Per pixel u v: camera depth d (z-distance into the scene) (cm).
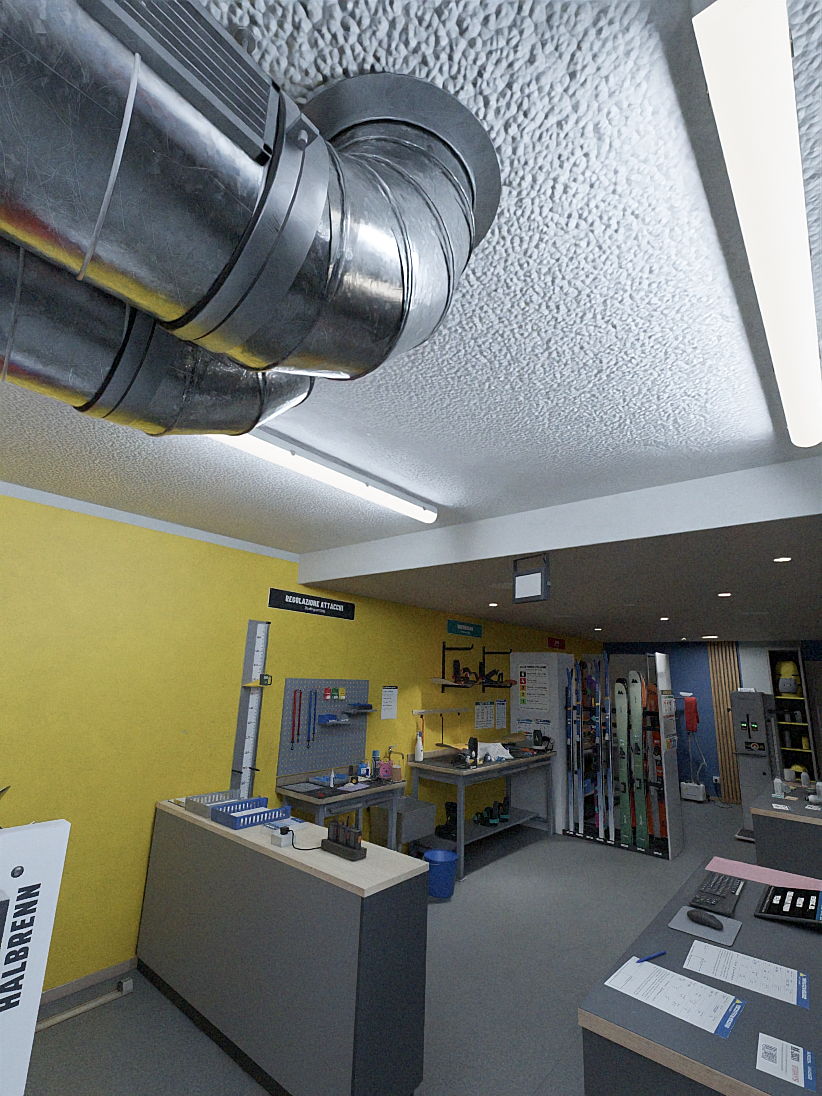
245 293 61.4
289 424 194.0
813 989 141.6
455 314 131.6
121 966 282.6
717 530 226.3
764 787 595.1
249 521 324.9
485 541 298.6
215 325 64.5
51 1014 248.1
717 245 108.0
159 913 280.1
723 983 142.8
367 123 84.2
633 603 446.1
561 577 343.8
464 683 529.4
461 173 90.0
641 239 107.2
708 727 783.7
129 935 288.4
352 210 65.5
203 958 247.8
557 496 260.0
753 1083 107.3
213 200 54.0
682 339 137.9
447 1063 226.2
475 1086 214.1
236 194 54.9
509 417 182.7
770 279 106.4
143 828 300.6
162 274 57.8
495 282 120.4
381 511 294.8
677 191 96.5
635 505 246.3
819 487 201.1
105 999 259.7
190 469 242.3
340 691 423.7
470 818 547.5
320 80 80.5
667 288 120.3
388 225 71.1
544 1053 234.4
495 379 159.7
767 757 598.9
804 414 157.7
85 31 43.2
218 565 357.5
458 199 87.8
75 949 268.5
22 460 238.9
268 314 64.6
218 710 344.8
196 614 341.0
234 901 241.3
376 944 194.9
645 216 101.9
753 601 412.1
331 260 64.1
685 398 166.3
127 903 289.6
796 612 463.4
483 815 534.9
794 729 704.0
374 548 358.1
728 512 220.0
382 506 285.8
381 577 368.1
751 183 86.2
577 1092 213.0
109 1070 215.3
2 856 96.6
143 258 55.8
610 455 210.4
